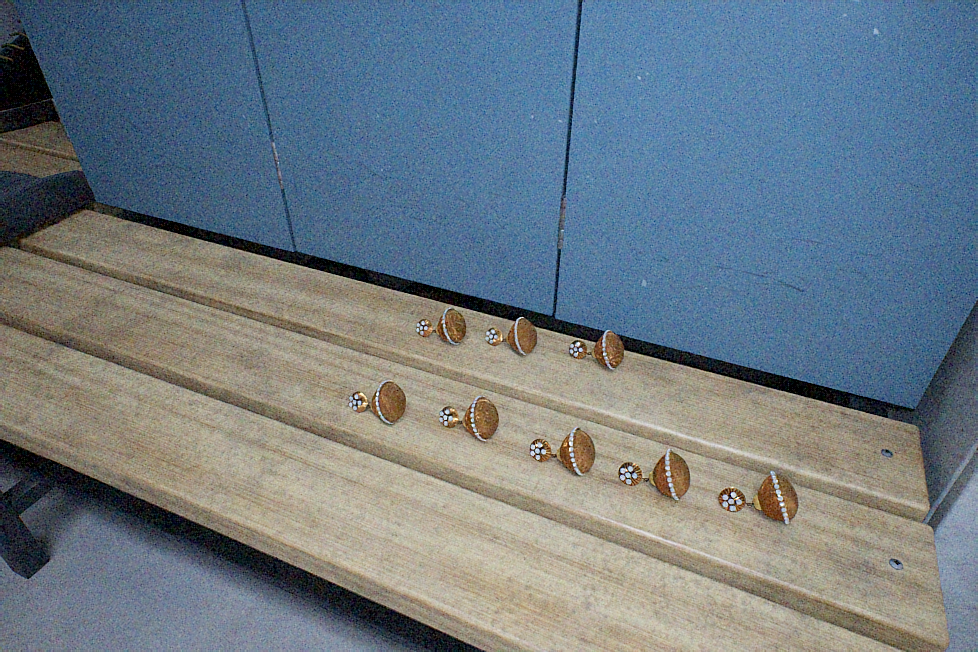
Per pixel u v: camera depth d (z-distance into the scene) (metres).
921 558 0.409
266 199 0.677
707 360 1.157
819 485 0.464
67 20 0.652
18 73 0.990
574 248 0.555
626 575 0.397
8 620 0.792
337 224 0.655
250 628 0.781
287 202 0.667
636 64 0.452
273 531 0.422
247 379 0.542
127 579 0.834
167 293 0.670
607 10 0.440
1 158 0.917
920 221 0.434
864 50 0.395
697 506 0.439
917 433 0.495
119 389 0.532
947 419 0.476
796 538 0.419
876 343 0.493
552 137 0.507
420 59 0.517
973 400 0.441
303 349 0.575
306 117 0.596
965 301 0.451
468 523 0.427
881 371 0.504
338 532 0.421
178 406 0.516
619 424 0.511
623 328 0.580
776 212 0.469
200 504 0.441
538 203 0.545
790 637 0.367
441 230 0.604
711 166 0.469
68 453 0.483
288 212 0.680
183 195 0.727
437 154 0.559
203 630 0.779
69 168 0.892
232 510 0.435
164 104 0.661
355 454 0.475
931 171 0.416
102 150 0.741
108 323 0.605
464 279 0.626
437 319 0.612
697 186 0.482
